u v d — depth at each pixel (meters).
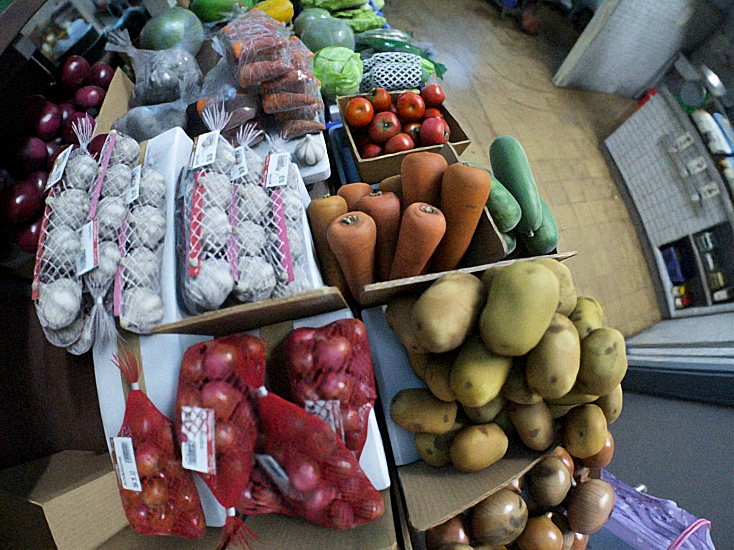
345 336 0.249
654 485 0.385
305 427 0.199
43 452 0.285
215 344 0.221
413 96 0.451
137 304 0.224
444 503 0.224
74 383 0.338
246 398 0.226
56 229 0.169
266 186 0.310
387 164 0.497
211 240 0.252
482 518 0.244
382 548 0.178
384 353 0.353
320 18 0.573
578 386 0.226
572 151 1.628
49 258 0.161
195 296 0.233
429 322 0.222
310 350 0.242
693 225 0.989
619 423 0.733
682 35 0.828
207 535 0.214
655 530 0.205
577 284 1.465
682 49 0.956
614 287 1.447
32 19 1.253
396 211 0.357
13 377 0.270
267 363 0.303
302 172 0.429
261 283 0.274
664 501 0.217
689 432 0.454
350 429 0.236
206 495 0.228
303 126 0.416
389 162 0.491
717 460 0.298
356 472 0.211
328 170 0.442
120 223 0.222
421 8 1.991
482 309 0.236
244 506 0.218
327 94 0.561
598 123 1.677
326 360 0.238
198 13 0.402
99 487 0.206
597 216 1.534
